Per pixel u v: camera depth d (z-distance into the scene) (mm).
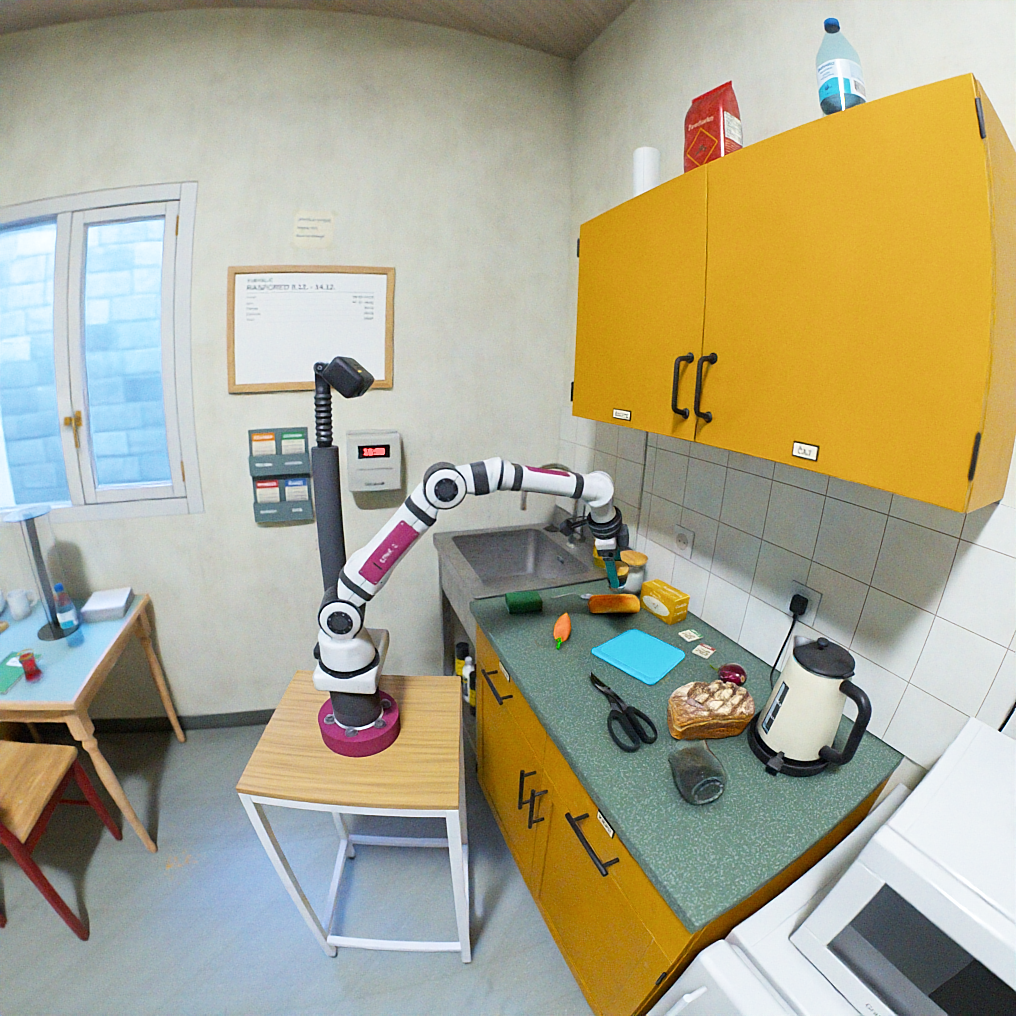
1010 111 337
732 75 850
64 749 905
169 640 1525
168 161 1096
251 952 805
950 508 402
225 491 1503
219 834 1176
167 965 674
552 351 1872
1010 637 475
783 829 541
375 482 1617
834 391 545
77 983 500
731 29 796
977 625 533
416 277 1581
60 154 896
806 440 599
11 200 858
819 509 855
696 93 980
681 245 793
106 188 1026
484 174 1557
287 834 1250
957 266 351
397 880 1151
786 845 511
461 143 1485
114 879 861
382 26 1210
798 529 909
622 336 1016
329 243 1423
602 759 727
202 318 1318
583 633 1153
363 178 1397
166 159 1090
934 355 403
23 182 859
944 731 565
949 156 316
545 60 1483
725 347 731
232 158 1190
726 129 753
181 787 1323
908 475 453
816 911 361
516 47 1422
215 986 670
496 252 1668
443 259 1599
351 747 753
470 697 1747
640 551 1483
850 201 461
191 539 1486
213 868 1040
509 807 1194
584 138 1551
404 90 1338
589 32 1309
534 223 1690
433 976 848
